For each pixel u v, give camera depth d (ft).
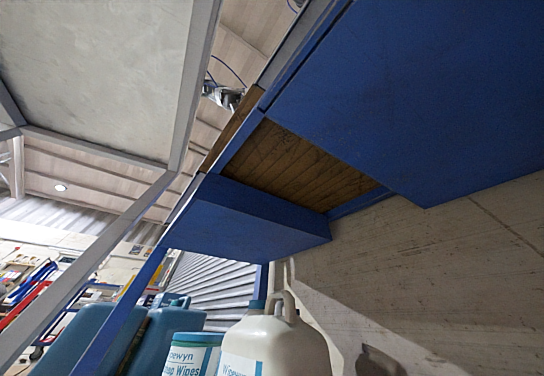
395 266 1.623
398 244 1.704
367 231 2.036
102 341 1.563
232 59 10.739
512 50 0.606
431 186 1.190
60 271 17.634
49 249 18.296
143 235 23.918
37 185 20.130
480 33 0.574
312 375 0.766
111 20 1.004
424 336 1.248
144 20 1.000
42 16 0.998
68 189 20.952
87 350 1.491
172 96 1.333
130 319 2.306
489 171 1.065
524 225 1.166
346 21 0.560
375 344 1.435
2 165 17.699
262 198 1.828
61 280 0.956
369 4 0.529
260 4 8.389
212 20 0.954
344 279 1.941
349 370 1.477
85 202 22.398
